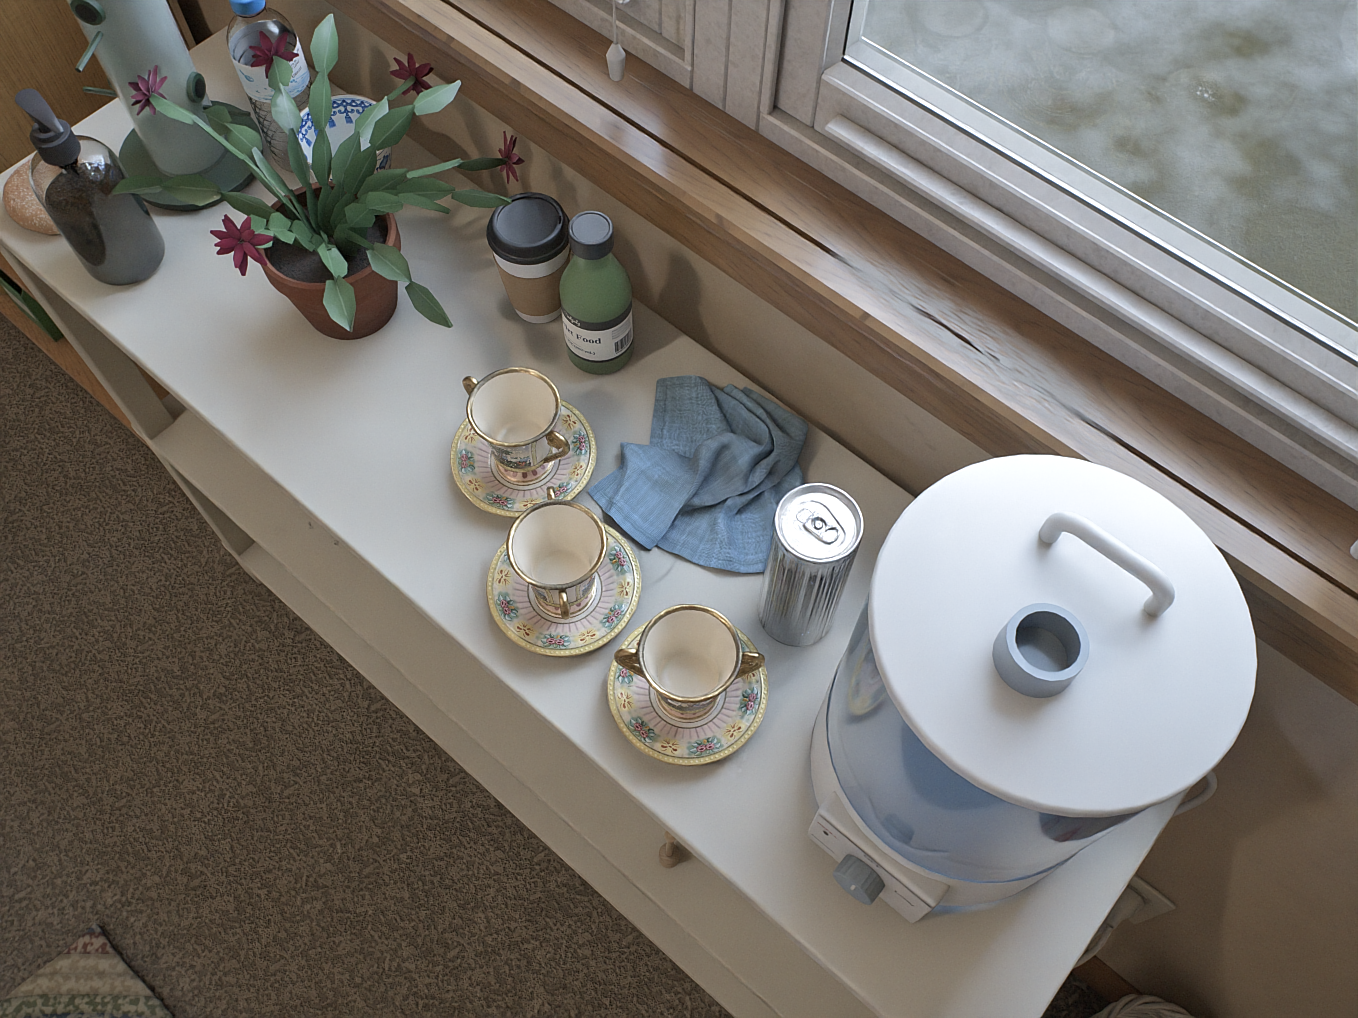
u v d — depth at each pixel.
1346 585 0.697
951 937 0.761
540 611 0.856
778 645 0.854
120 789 1.590
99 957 1.475
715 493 0.894
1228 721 0.543
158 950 1.495
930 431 0.883
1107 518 0.586
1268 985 1.158
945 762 0.539
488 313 0.989
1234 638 0.562
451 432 0.933
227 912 1.518
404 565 0.878
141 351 0.964
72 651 1.681
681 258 0.954
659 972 1.494
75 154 0.891
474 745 1.526
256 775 1.602
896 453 0.938
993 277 0.797
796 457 0.900
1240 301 0.698
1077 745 0.532
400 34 0.982
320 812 1.581
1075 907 0.772
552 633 0.841
